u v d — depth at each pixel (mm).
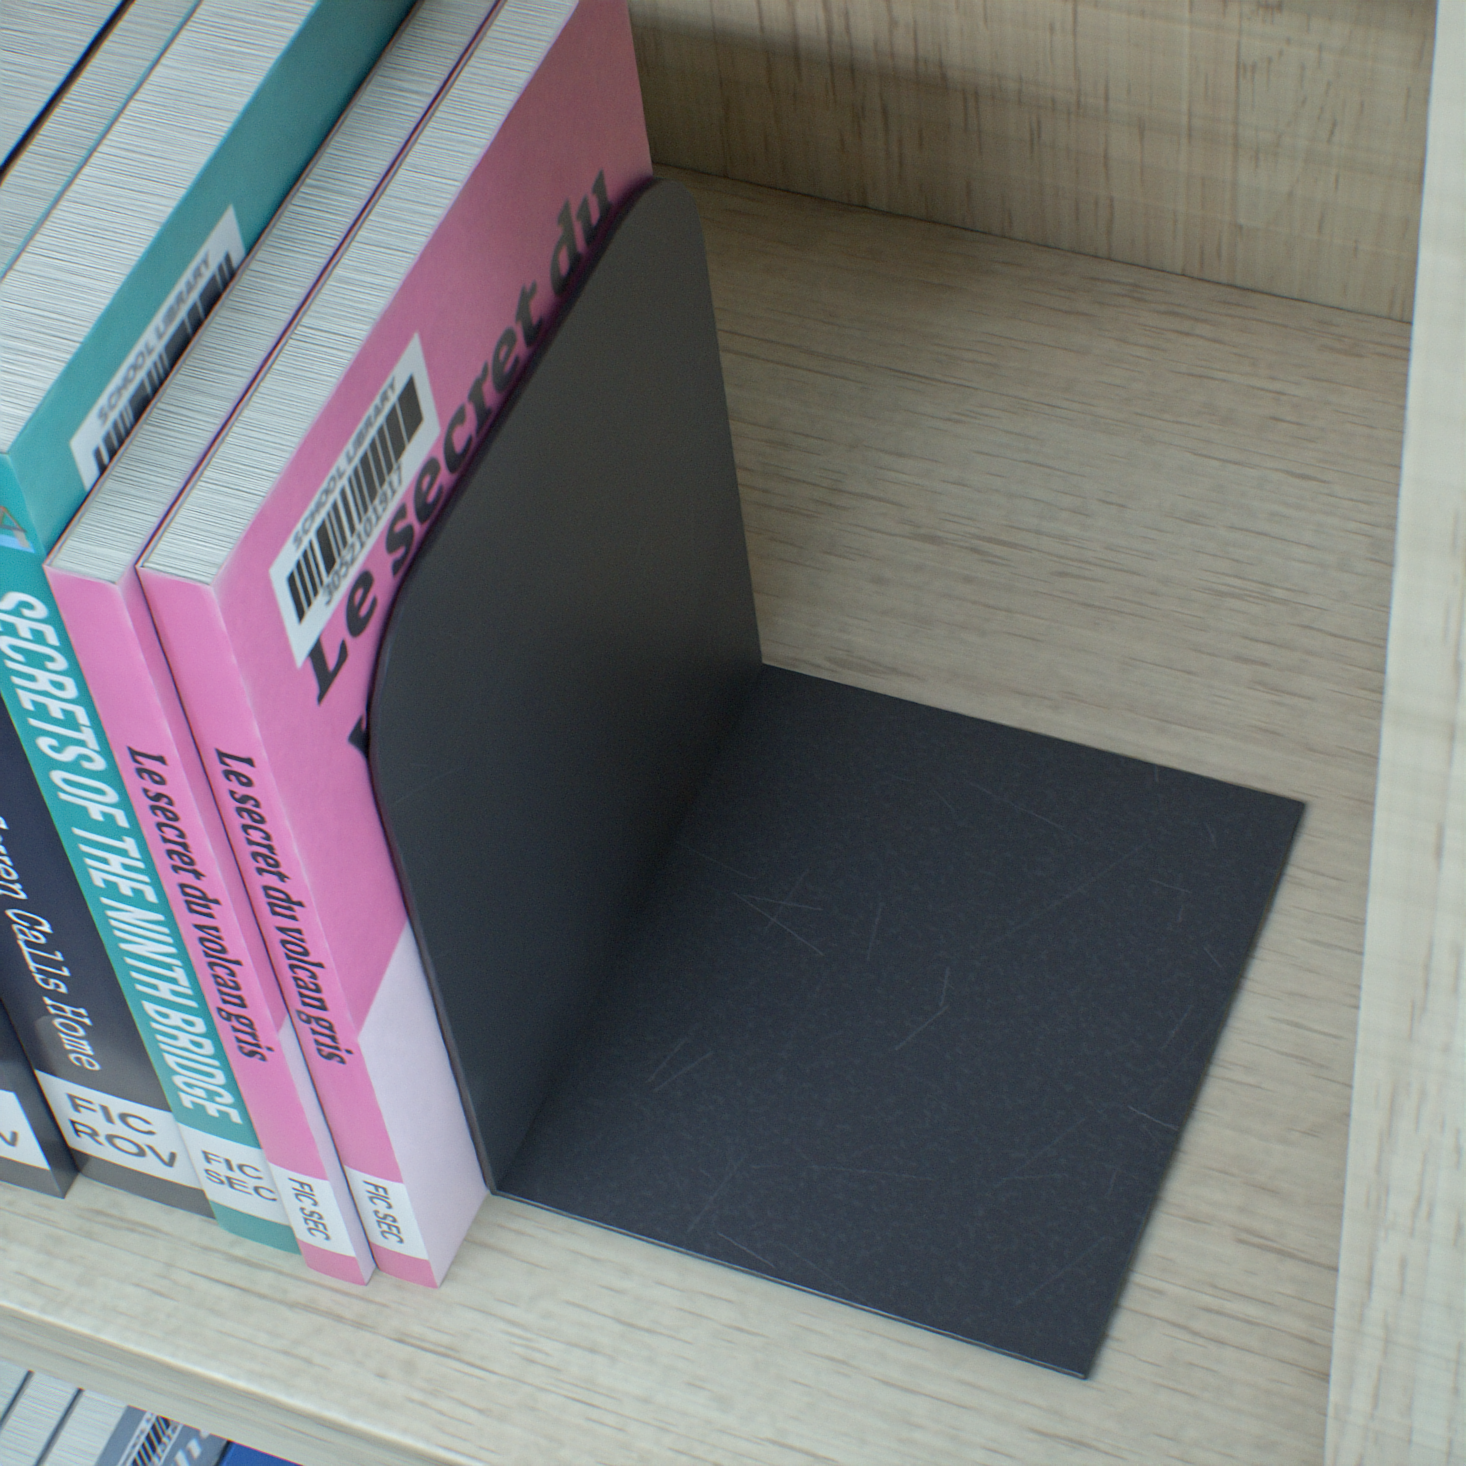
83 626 464
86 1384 612
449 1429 576
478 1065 576
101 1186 612
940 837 636
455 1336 587
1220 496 683
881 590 677
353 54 504
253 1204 590
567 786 583
